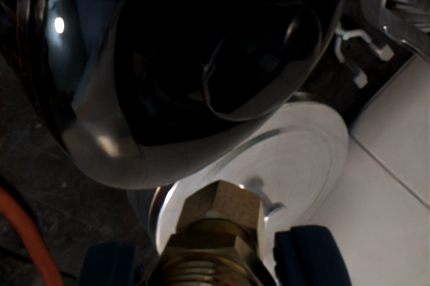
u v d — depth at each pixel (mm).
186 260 108
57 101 262
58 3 239
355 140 592
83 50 246
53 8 241
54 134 294
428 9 456
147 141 281
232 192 130
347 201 564
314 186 511
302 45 254
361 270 522
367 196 554
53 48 248
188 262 107
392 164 555
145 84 265
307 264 103
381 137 576
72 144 278
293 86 266
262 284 107
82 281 110
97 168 290
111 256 116
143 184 310
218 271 103
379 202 544
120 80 256
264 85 255
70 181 488
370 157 573
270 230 517
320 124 475
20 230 466
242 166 454
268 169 469
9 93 422
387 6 514
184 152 296
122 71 254
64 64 251
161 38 258
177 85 275
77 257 539
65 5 239
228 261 107
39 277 532
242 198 129
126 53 250
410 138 557
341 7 293
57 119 269
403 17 561
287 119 454
